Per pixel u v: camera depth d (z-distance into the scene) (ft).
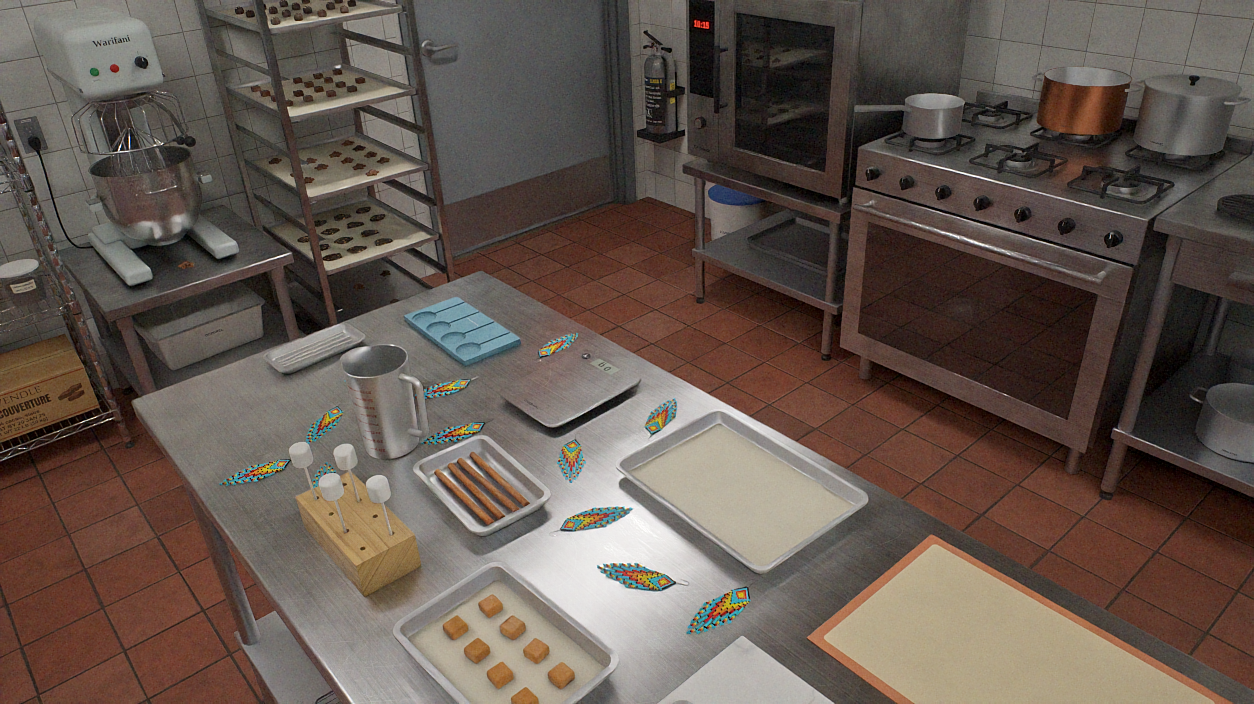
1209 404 8.060
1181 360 9.820
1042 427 8.971
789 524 4.363
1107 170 8.180
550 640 3.809
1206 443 8.141
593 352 5.786
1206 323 9.906
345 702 3.660
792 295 11.284
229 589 6.365
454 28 13.084
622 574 4.137
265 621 6.851
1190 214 7.403
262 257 9.976
